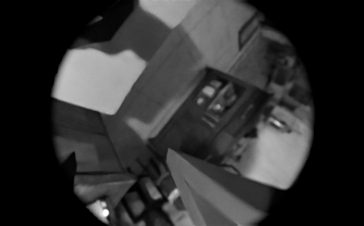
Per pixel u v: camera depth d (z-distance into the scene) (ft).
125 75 0.975
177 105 4.755
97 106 0.956
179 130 4.184
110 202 0.857
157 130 4.822
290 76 7.637
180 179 0.192
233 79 3.850
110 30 0.693
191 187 0.179
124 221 3.827
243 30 4.716
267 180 3.627
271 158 3.796
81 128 1.117
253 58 7.122
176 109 4.862
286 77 7.917
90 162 0.886
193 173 0.165
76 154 0.839
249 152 4.196
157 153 4.263
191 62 3.933
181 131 4.134
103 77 0.865
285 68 7.310
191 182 0.168
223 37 4.220
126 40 0.822
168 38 2.920
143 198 4.046
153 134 4.797
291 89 11.734
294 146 3.549
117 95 1.027
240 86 4.033
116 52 0.826
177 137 4.129
